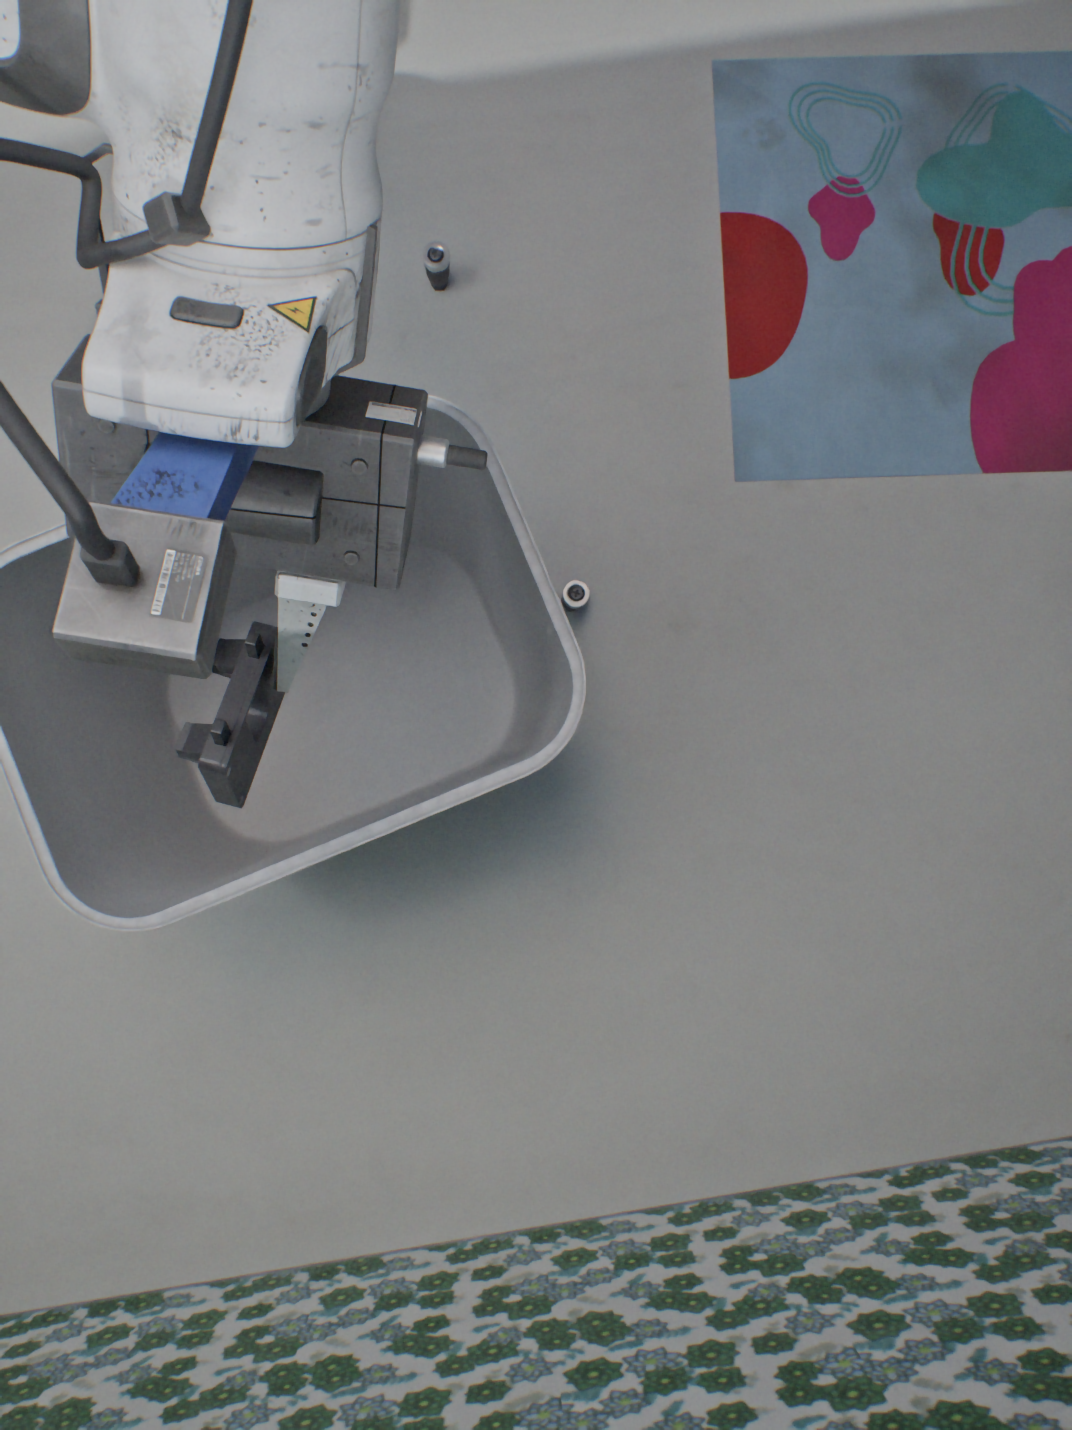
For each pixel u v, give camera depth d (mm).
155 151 365
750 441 932
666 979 912
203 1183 902
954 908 916
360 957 911
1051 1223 769
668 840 917
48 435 932
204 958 911
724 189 943
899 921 915
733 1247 811
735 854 917
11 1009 908
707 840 917
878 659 925
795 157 944
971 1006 912
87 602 340
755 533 930
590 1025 909
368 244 399
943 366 936
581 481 932
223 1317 831
